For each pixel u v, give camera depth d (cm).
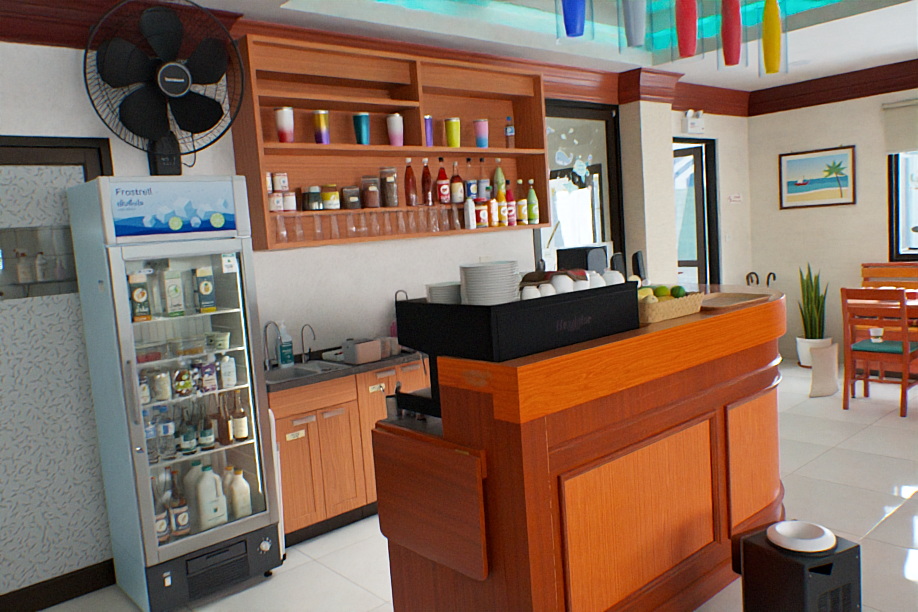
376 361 387.6
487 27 441.8
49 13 306.5
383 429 258.0
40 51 306.6
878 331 537.0
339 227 415.5
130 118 307.3
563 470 226.9
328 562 342.7
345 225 418.1
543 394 214.0
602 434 237.3
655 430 259.8
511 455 212.7
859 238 660.2
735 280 719.3
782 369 676.2
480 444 222.6
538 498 214.2
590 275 256.1
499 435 215.6
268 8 351.9
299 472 359.7
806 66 601.7
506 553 219.8
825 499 373.5
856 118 649.8
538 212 491.1
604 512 242.4
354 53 387.9
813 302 668.8
